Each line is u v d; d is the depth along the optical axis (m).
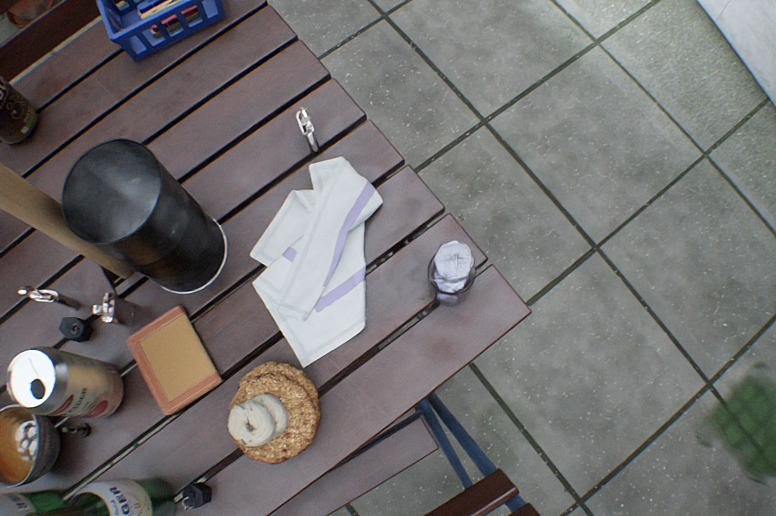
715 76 1.557
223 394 0.670
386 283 0.697
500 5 1.637
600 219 1.459
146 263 0.580
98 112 0.775
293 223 0.719
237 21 0.806
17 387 0.535
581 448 1.319
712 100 1.536
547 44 1.597
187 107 0.769
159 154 0.753
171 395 0.661
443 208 0.719
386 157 0.738
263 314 0.693
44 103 0.784
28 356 0.542
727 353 1.359
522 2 1.638
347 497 0.877
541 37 1.604
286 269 0.699
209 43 0.805
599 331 1.388
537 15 1.624
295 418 0.626
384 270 0.701
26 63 0.860
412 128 1.543
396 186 0.728
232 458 0.898
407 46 1.610
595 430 1.328
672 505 1.274
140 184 0.629
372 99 1.570
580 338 1.385
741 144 1.500
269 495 0.639
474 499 0.654
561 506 1.287
